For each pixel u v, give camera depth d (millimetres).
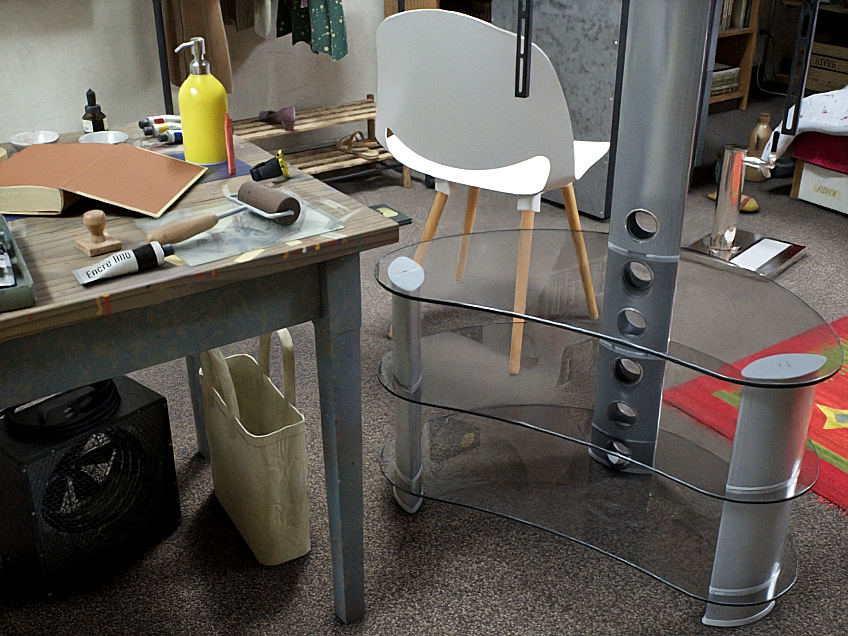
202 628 1738
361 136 3809
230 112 3768
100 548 1870
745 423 1558
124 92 3510
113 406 1817
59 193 1424
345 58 3962
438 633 1728
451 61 2232
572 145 2283
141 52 3492
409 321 1834
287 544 1881
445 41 2215
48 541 1761
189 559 1902
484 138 2307
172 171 1576
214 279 1286
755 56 5387
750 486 1609
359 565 1703
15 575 1862
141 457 1872
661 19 1737
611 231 1970
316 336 1517
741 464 1592
